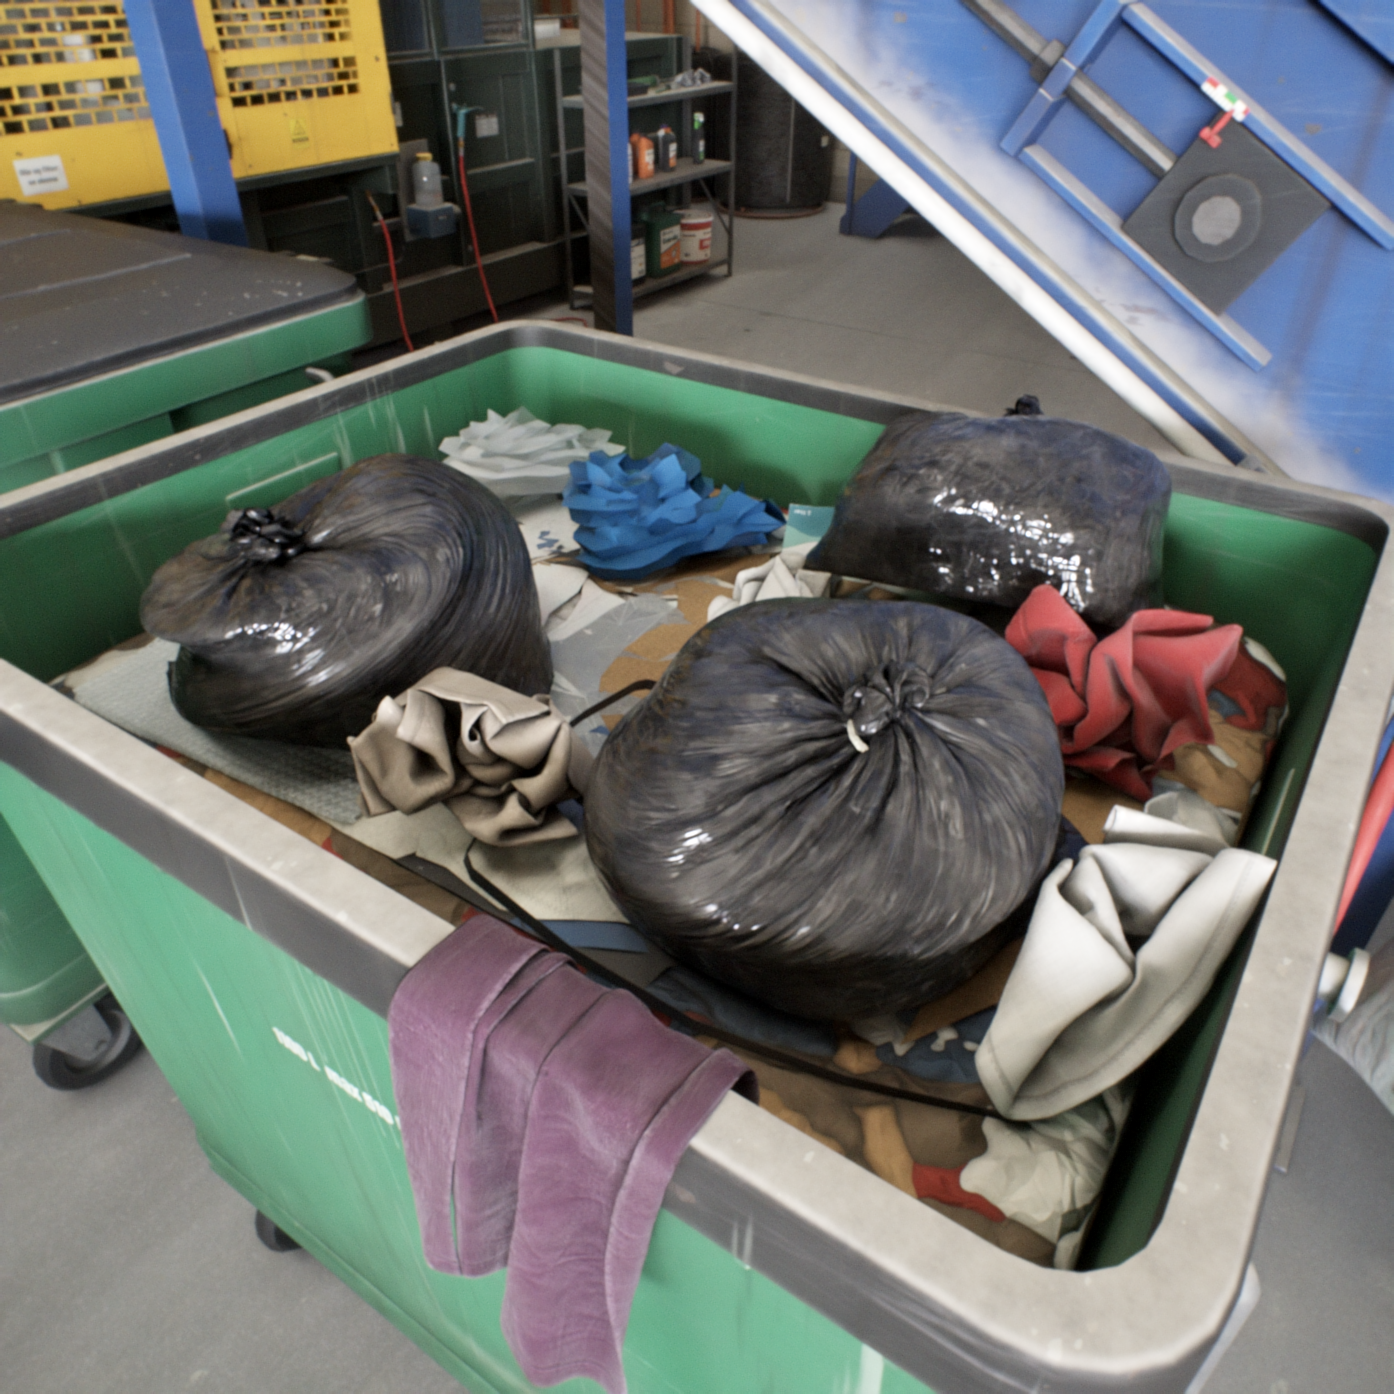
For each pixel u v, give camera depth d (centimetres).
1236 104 122.8
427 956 60.4
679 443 156.7
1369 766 75.6
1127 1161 76.3
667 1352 80.5
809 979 69.0
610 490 123.9
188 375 153.0
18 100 331.4
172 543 125.9
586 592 121.3
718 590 125.8
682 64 643.7
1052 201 143.3
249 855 67.8
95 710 110.4
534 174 579.3
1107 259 142.9
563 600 119.2
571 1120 56.1
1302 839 69.1
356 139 433.3
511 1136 62.0
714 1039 74.2
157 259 168.8
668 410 155.2
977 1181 66.3
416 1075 60.8
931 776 70.1
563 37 615.7
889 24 144.3
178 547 126.7
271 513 94.1
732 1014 76.5
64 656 119.1
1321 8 118.3
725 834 67.2
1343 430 136.8
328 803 94.6
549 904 84.3
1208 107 128.5
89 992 183.0
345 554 91.3
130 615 124.2
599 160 338.6
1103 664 91.9
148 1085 198.8
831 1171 50.4
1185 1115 57.2
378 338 524.6
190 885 75.0
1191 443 140.6
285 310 162.3
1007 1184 66.3
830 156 863.4
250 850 68.1
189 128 226.0
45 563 114.5
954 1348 46.4
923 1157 67.2
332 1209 124.4
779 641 79.0
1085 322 144.8
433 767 85.3
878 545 102.9
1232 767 104.2
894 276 684.4
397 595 89.7
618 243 353.0
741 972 72.1
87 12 353.8
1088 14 130.9
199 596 91.4
